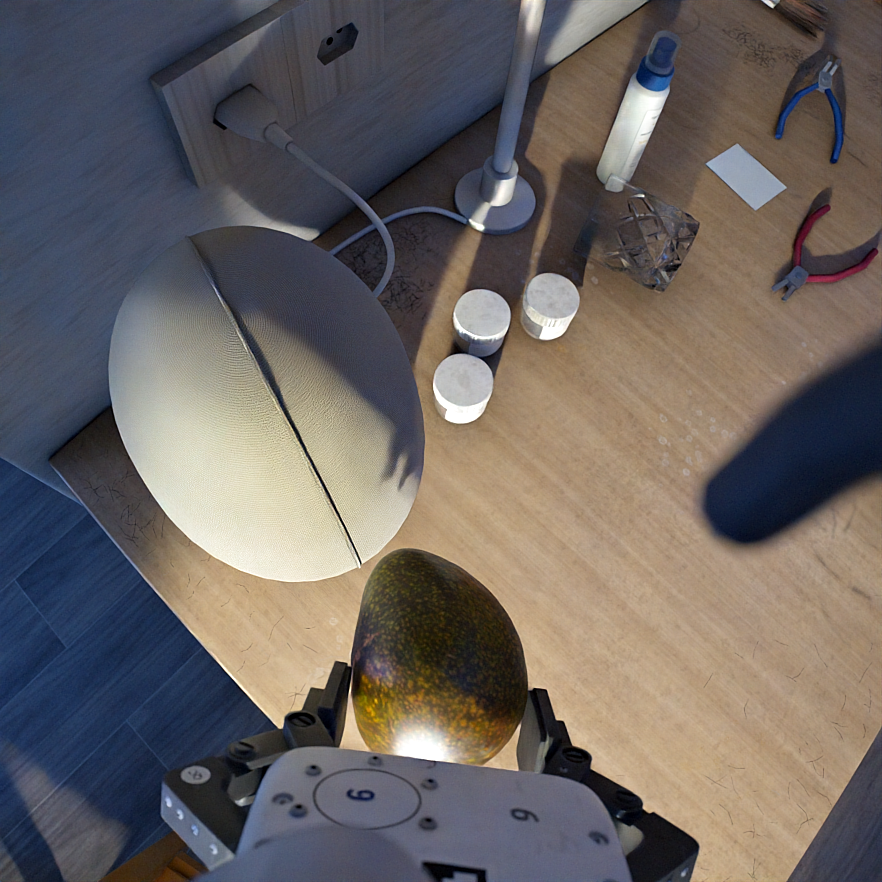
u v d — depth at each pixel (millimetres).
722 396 577
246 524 278
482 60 604
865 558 531
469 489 531
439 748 228
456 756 228
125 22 316
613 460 548
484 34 574
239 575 493
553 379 571
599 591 508
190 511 282
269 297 277
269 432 263
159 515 505
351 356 283
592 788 203
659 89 536
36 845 1141
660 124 694
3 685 1241
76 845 1148
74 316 436
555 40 680
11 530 1356
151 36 334
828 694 488
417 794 166
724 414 571
